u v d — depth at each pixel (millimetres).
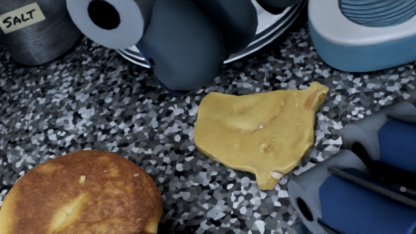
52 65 531
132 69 498
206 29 162
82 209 341
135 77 490
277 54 467
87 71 512
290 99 423
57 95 500
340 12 429
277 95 427
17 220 341
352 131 239
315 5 441
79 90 497
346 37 410
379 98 412
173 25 157
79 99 489
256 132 410
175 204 394
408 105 238
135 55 472
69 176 355
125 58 511
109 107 474
